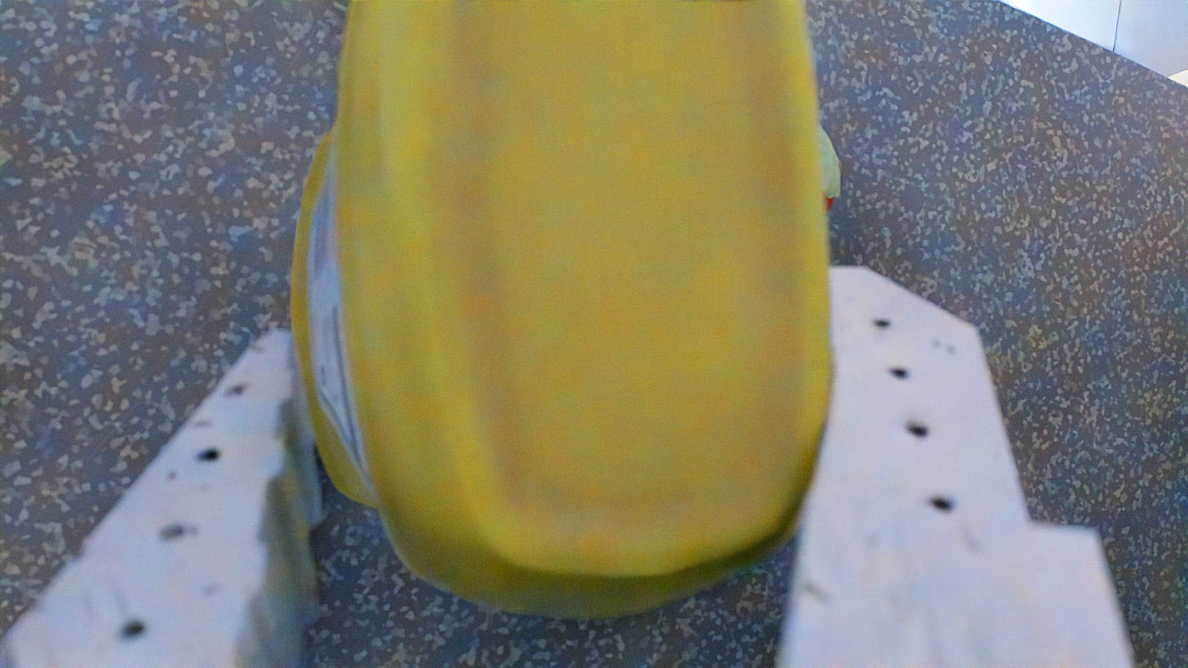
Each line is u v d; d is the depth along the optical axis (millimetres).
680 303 82
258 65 211
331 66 217
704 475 82
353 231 83
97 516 195
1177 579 293
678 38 84
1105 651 51
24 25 196
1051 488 279
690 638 237
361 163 80
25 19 196
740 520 82
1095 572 56
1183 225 304
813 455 85
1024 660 51
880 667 50
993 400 88
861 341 98
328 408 151
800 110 87
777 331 85
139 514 77
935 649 51
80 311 196
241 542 74
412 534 83
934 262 270
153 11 205
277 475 81
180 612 68
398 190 75
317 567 208
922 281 268
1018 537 58
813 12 262
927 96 273
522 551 75
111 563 72
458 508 74
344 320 88
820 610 54
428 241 75
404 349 75
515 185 78
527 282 78
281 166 211
